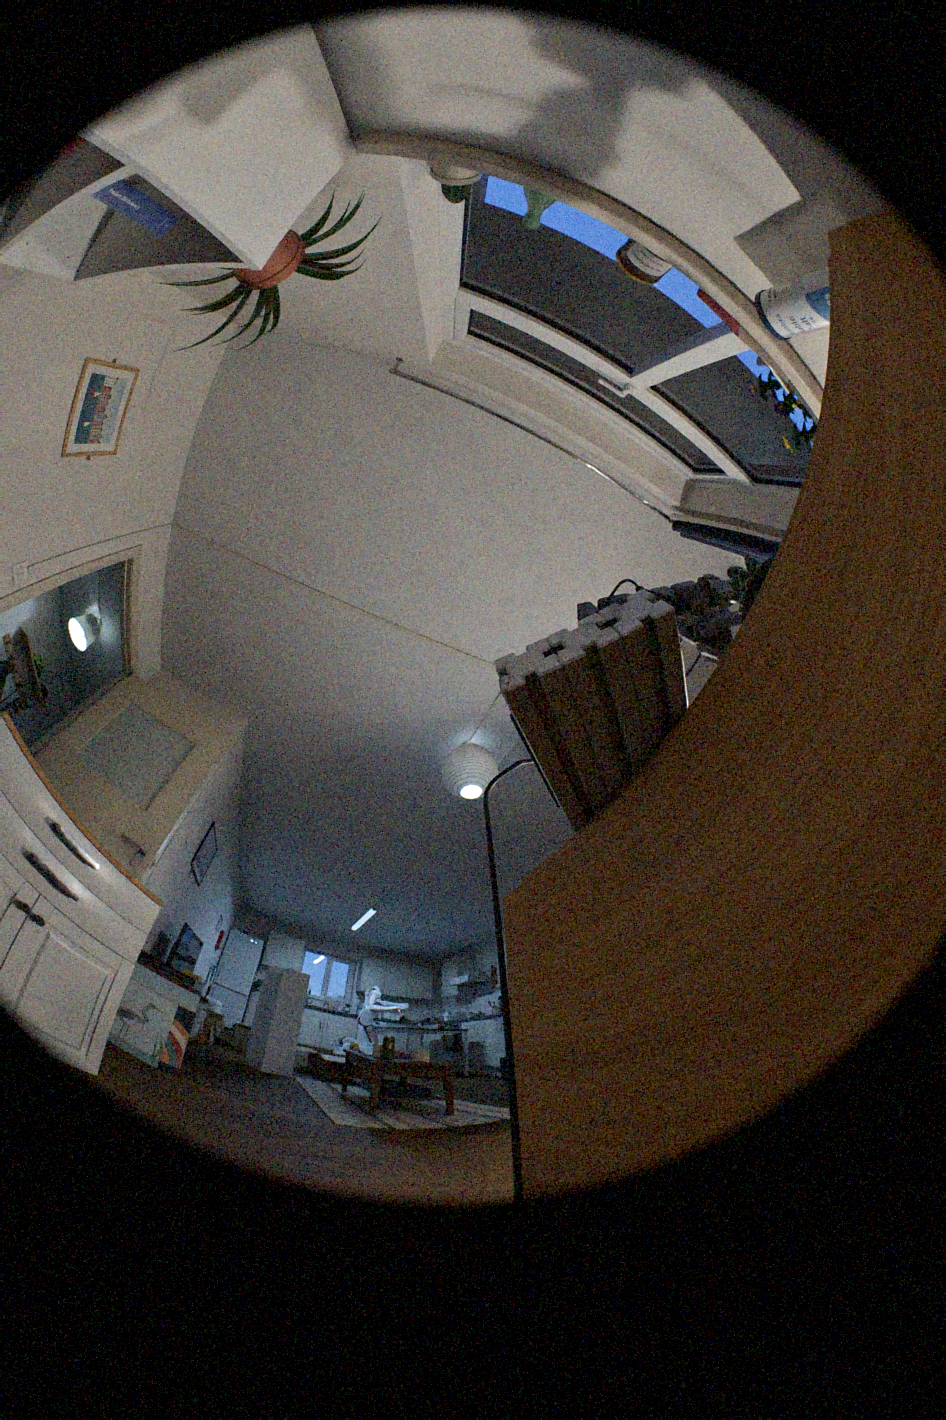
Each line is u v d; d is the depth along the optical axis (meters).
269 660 1.999
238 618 1.902
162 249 0.203
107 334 0.592
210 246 0.222
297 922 3.717
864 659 0.075
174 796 1.218
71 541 0.916
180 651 1.989
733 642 0.187
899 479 0.058
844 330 0.071
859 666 0.077
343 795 2.413
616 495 1.671
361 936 3.778
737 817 0.111
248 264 0.247
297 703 2.106
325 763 2.290
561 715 0.207
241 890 3.388
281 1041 0.831
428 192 0.338
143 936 0.413
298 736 2.206
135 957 0.331
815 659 0.104
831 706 0.086
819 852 0.058
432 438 1.585
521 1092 0.060
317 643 1.956
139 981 0.416
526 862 2.796
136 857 0.821
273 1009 1.053
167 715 1.600
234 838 2.561
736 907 0.079
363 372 1.459
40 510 0.674
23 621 1.395
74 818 0.419
